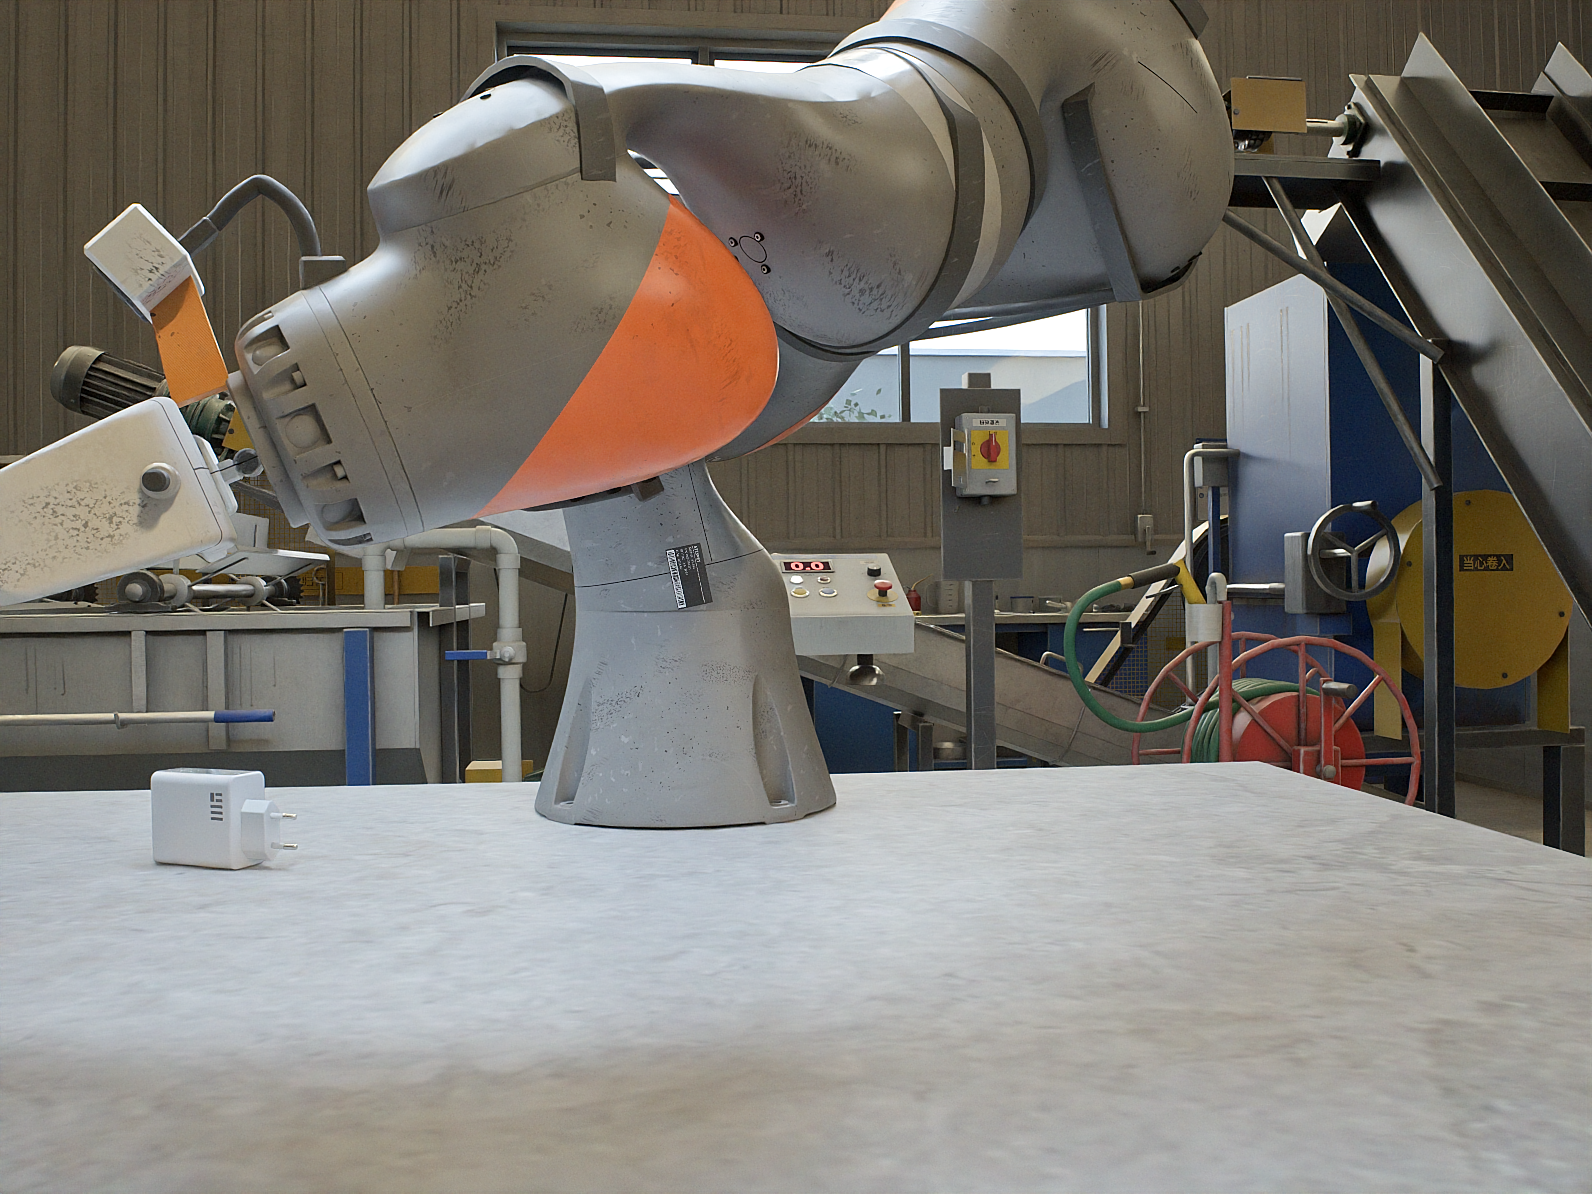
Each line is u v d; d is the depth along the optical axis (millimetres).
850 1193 388
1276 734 2852
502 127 485
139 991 591
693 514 1017
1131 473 6804
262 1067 495
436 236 491
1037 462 6741
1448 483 3120
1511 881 768
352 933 693
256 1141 427
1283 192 3336
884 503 6628
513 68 540
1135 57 722
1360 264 3772
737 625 1028
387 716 3217
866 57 630
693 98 546
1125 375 6798
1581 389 2680
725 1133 433
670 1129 437
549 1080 482
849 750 6076
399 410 486
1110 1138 424
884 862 859
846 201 590
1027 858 864
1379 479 3783
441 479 504
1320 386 3806
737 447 1086
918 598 6496
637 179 516
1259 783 1164
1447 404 3118
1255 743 2859
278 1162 411
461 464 503
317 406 479
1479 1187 381
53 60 6132
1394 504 3789
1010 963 625
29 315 6127
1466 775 6479
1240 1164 402
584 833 974
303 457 482
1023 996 574
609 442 520
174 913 737
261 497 3608
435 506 514
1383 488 3784
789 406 1052
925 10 672
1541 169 3272
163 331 492
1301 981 586
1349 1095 454
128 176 6180
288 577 4387
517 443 505
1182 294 6832
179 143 6208
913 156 598
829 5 6581
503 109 493
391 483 496
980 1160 410
